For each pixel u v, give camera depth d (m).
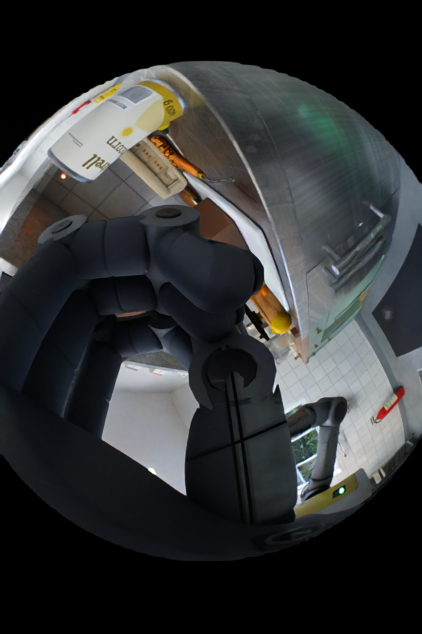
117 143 0.110
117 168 0.572
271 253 0.325
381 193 0.287
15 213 0.298
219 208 0.354
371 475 0.985
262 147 0.133
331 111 0.098
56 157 0.086
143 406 2.235
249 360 0.052
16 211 0.304
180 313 0.056
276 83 0.069
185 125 0.154
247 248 0.414
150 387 2.367
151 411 2.287
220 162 0.189
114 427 1.656
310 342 1.302
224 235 0.350
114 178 0.600
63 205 0.562
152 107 0.089
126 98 0.070
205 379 0.052
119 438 1.602
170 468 1.788
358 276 0.661
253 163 0.146
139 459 1.584
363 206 0.302
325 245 0.345
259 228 0.270
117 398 1.975
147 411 2.229
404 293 0.914
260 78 0.064
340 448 1.619
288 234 0.245
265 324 2.417
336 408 0.499
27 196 0.366
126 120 0.091
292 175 0.193
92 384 0.060
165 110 0.099
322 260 0.399
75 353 0.051
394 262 0.894
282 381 2.263
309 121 0.123
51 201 0.508
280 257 0.292
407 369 1.158
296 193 0.220
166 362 1.432
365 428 1.545
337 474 1.456
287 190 0.185
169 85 0.070
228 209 0.308
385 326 1.456
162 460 1.805
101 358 0.066
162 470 1.681
